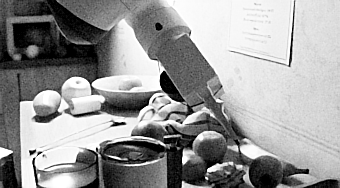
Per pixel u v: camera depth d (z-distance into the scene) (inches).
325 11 20.54
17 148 81.57
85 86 37.53
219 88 21.46
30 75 79.41
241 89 29.98
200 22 35.69
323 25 20.84
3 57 83.14
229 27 30.76
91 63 84.90
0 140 79.43
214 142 24.19
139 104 38.20
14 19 81.43
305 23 22.30
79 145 27.76
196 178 22.13
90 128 30.63
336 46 20.05
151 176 14.72
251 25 27.76
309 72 22.42
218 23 32.51
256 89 28.00
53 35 86.33
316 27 21.42
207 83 20.06
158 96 33.81
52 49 87.00
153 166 14.69
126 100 37.46
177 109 29.89
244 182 21.20
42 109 33.71
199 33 36.11
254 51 27.68
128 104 38.06
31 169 22.99
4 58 81.08
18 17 81.73
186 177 22.08
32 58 79.26
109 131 31.32
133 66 57.87
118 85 44.21
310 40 22.04
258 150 23.43
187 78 20.27
